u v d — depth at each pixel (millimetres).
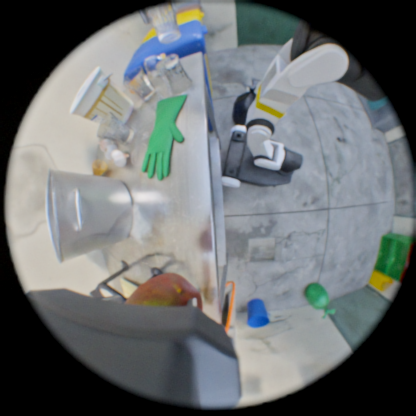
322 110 756
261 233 1009
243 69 921
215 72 1005
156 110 251
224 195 1071
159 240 268
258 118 347
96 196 178
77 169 269
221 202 855
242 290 1070
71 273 204
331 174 810
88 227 154
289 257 950
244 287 1064
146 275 290
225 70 974
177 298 78
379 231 605
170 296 76
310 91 758
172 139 247
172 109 237
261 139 423
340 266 789
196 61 222
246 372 350
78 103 122
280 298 972
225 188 1066
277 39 603
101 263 342
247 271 1052
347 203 770
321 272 857
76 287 202
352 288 705
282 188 948
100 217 182
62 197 106
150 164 251
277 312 952
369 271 628
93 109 169
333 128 748
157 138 242
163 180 256
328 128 767
